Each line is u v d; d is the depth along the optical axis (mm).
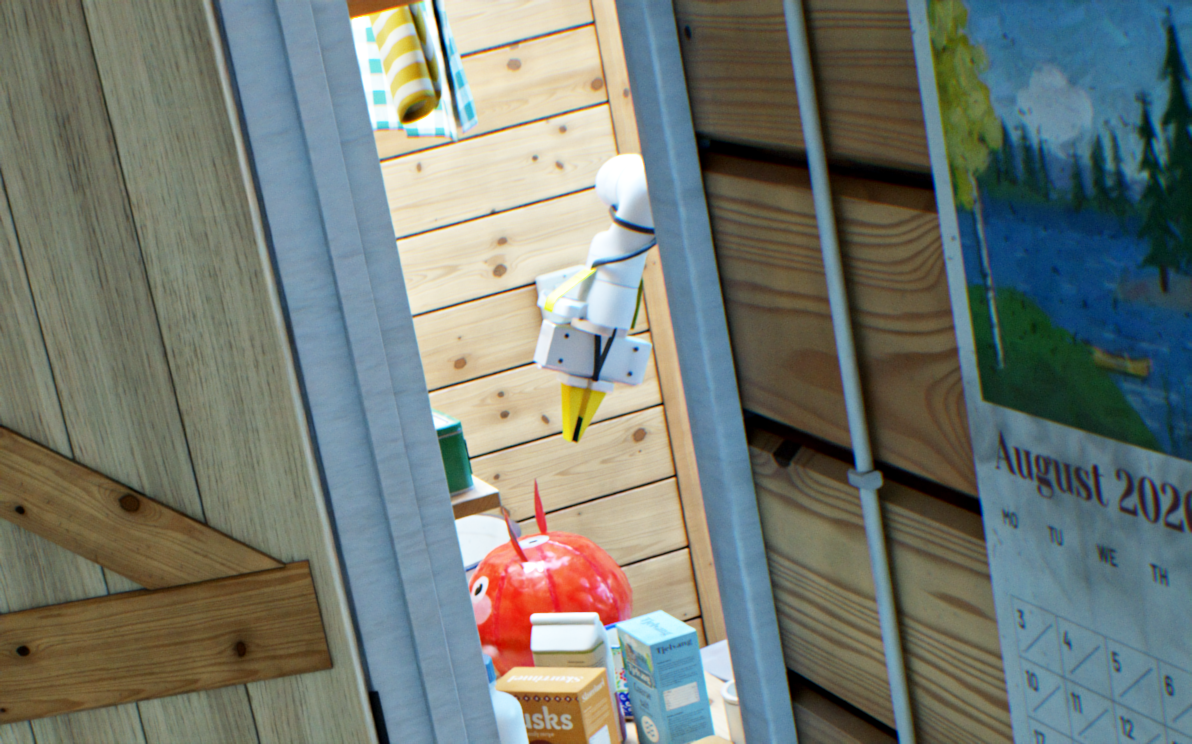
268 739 2310
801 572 1297
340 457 2268
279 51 2163
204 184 2146
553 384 4067
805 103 1121
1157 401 926
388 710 2341
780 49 1147
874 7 1052
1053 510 1023
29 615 2284
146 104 2129
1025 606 1070
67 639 2287
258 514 2239
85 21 2114
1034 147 958
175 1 2098
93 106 2134
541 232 3998
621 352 3264
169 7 2100
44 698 2309
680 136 1264
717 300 1291
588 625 3055
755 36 1168
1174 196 879
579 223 4010
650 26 1246
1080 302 958
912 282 1091
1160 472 937
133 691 2297
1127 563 978
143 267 2177
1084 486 994
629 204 3175
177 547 2248
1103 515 986
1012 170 978
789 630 1335
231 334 2187
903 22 1032
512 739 2780
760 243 1230
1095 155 919
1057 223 958
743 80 1194
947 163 1027
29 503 2248
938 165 1035
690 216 1276
